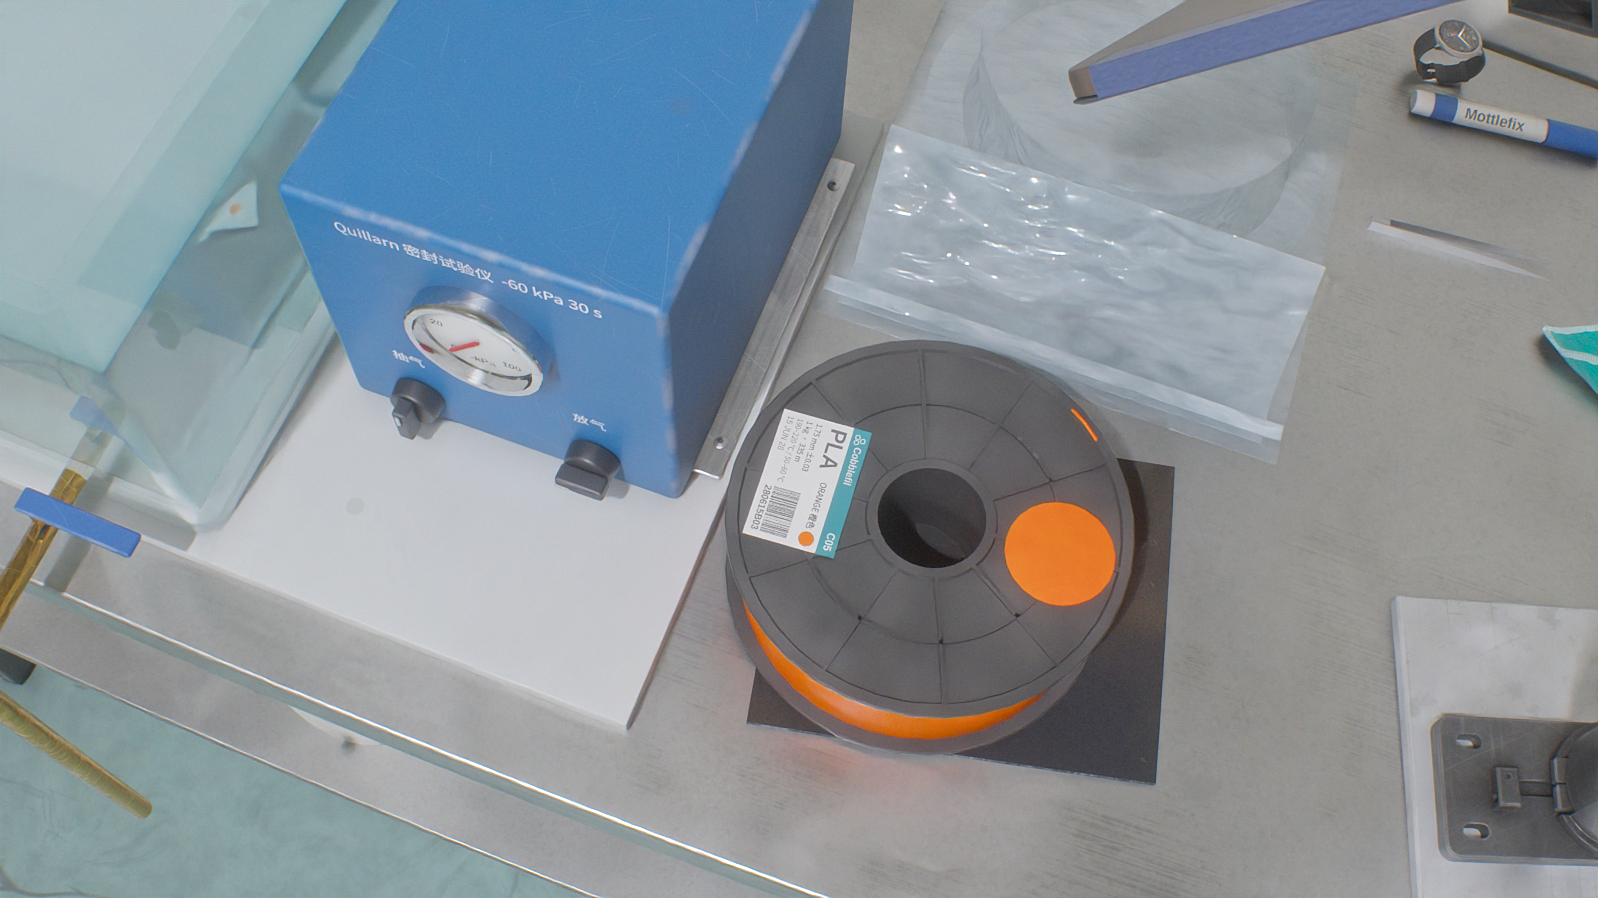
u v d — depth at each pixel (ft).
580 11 2.375
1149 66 2.183
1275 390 2.878
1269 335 2.933
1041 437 2.553
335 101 2.280
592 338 2.259
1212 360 2.902
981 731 2.532
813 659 2.364
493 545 2.629
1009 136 3.120
